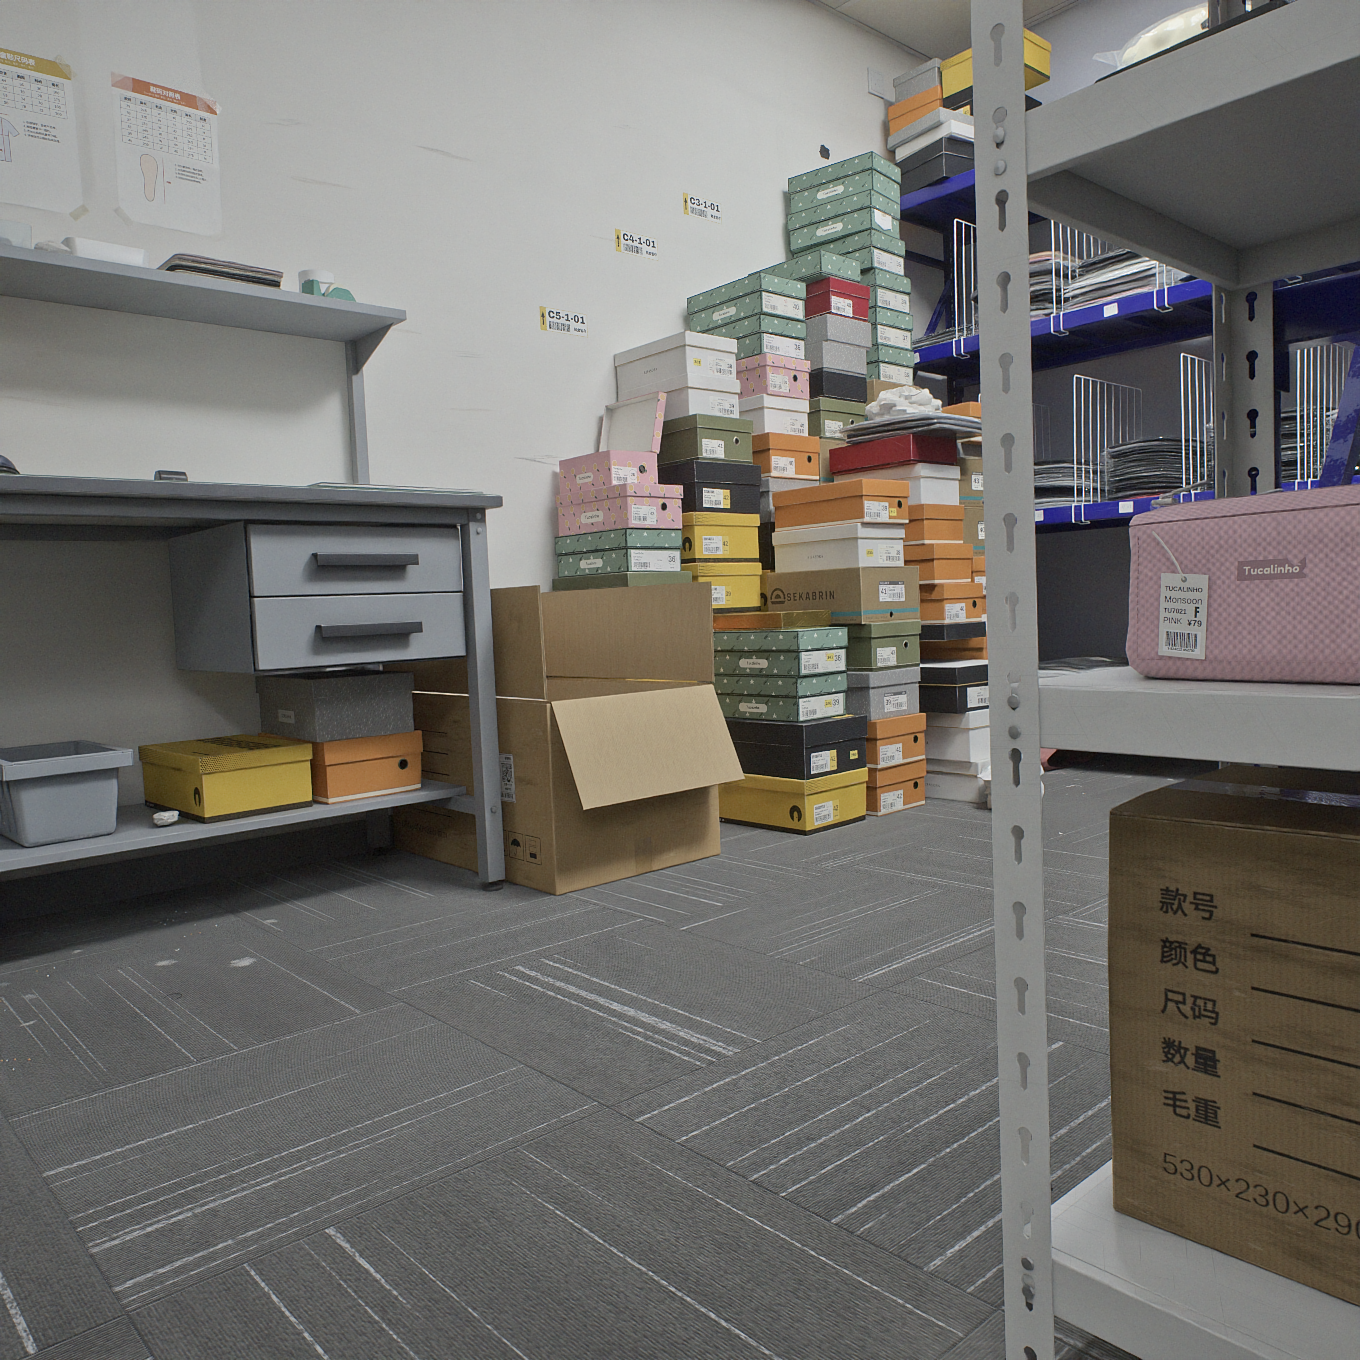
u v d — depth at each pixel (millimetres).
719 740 2358
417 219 2695
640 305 3175
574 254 3015
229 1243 987
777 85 3544
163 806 2141
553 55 2958
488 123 2826
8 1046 1482
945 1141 1116
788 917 1934
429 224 2717
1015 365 690
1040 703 696
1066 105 655
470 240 2796
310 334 2477
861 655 2785
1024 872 711
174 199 2315
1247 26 577
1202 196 812
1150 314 3309
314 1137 1183
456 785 2320
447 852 2462
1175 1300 670
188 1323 876
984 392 708
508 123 2866
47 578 2169
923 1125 1152
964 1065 1295
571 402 3016
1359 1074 646
